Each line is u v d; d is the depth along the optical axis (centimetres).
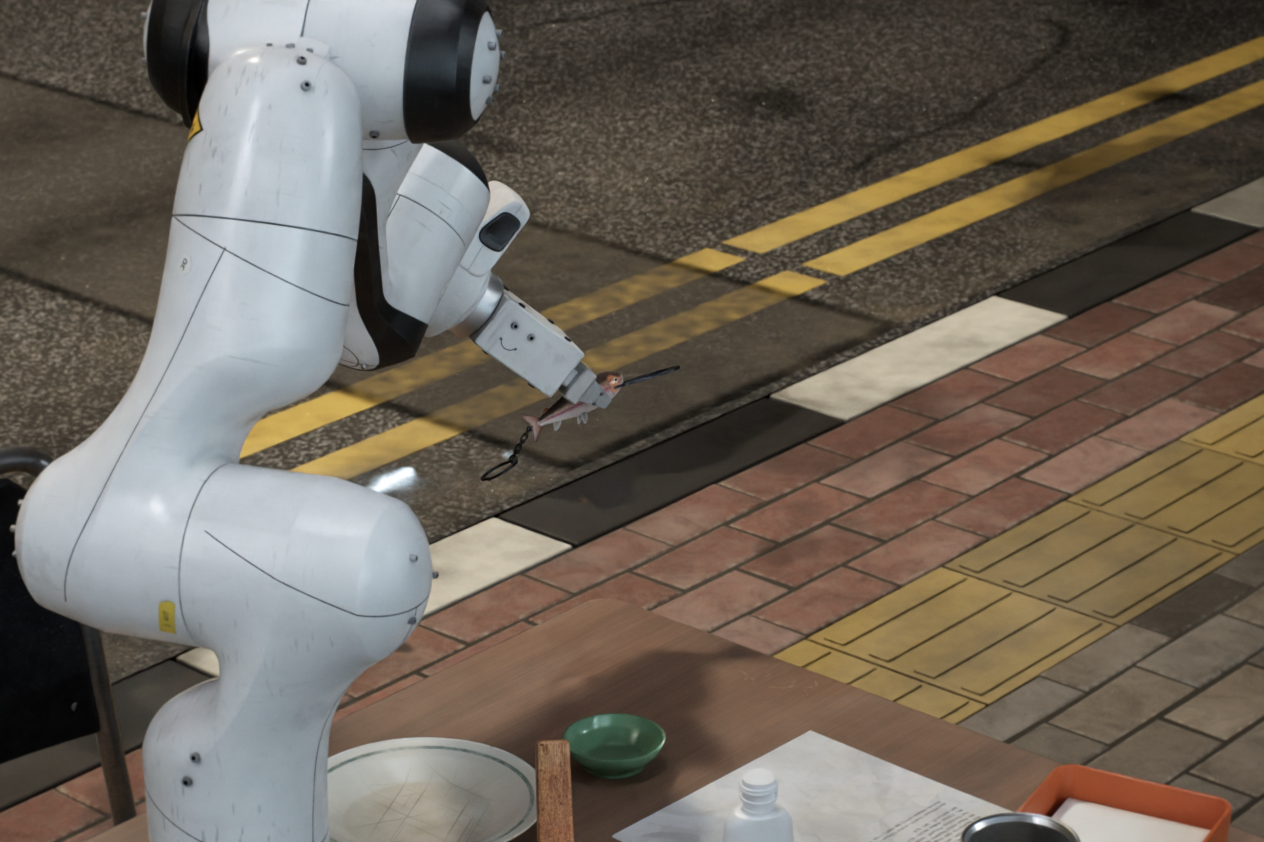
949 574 443.1
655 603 435.8
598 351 522.4
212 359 184.8
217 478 186.8
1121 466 478.6
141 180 608.2
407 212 231.9
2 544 269.6
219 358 184.8
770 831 205.7
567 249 569.0
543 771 211.3
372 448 485.9
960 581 441.3
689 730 240.5
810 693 246.0
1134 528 457.7
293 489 185.3
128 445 186.2
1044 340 527.1
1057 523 458.7
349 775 231.4
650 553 450.7
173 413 185.7
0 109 653.3
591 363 517.5
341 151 187.5
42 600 190.3
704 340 526.7
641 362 517.7
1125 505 465.3
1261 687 410.8
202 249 185.6
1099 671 415.4
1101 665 417.0
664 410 498.6
